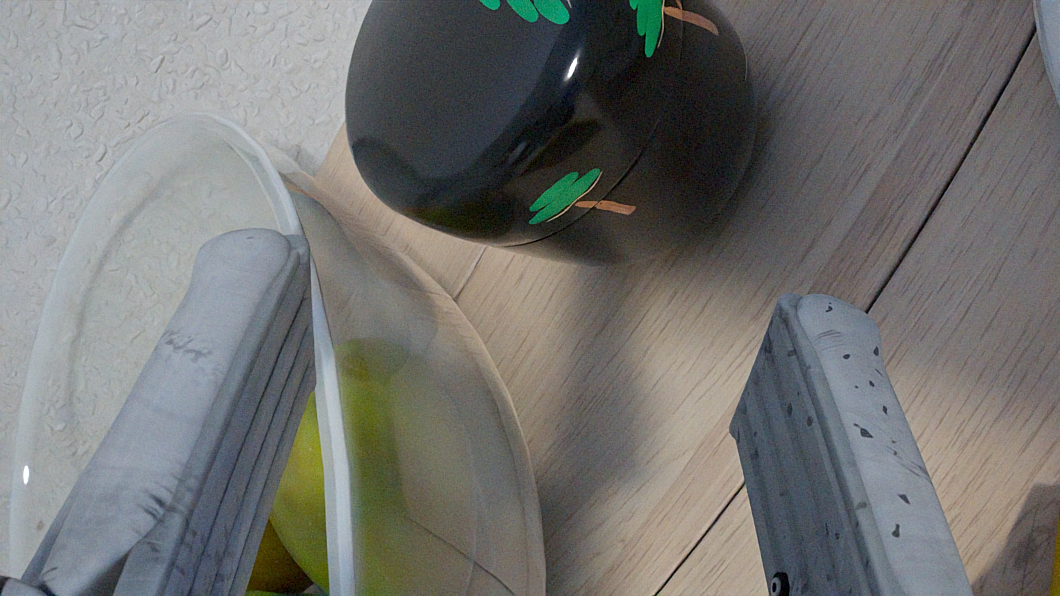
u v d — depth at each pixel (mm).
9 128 279
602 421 228
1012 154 163
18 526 282
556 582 227
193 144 223
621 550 215
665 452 212
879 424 83
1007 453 153
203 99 325
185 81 316
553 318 248
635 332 226
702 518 201
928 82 180
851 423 83
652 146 166
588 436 230
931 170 177
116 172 246
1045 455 147
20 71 270
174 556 62
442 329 190
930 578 67
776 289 200
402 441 214
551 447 238
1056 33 145
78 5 271
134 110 309
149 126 317
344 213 186
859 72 194
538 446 242
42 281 322
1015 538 148
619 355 228
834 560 77
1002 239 162
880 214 184
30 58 270
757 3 219
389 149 174
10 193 293
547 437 240
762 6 217
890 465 78
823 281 191
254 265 90
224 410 75
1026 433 151
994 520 152
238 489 78
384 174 176
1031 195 159
